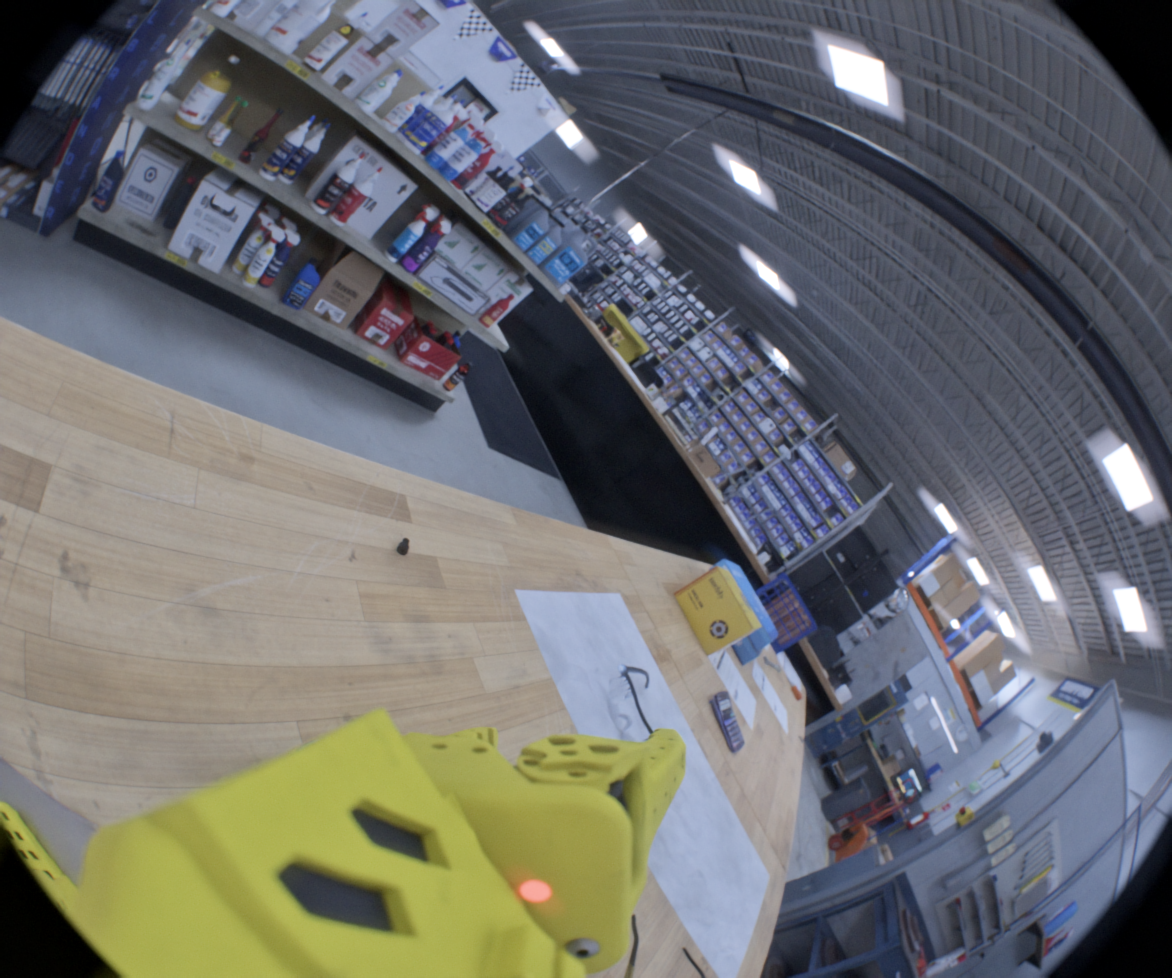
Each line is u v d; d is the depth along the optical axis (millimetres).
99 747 77
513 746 362
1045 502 3433
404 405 2135
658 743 110
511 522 652
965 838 878
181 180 853
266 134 803
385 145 1319
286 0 408
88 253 562
